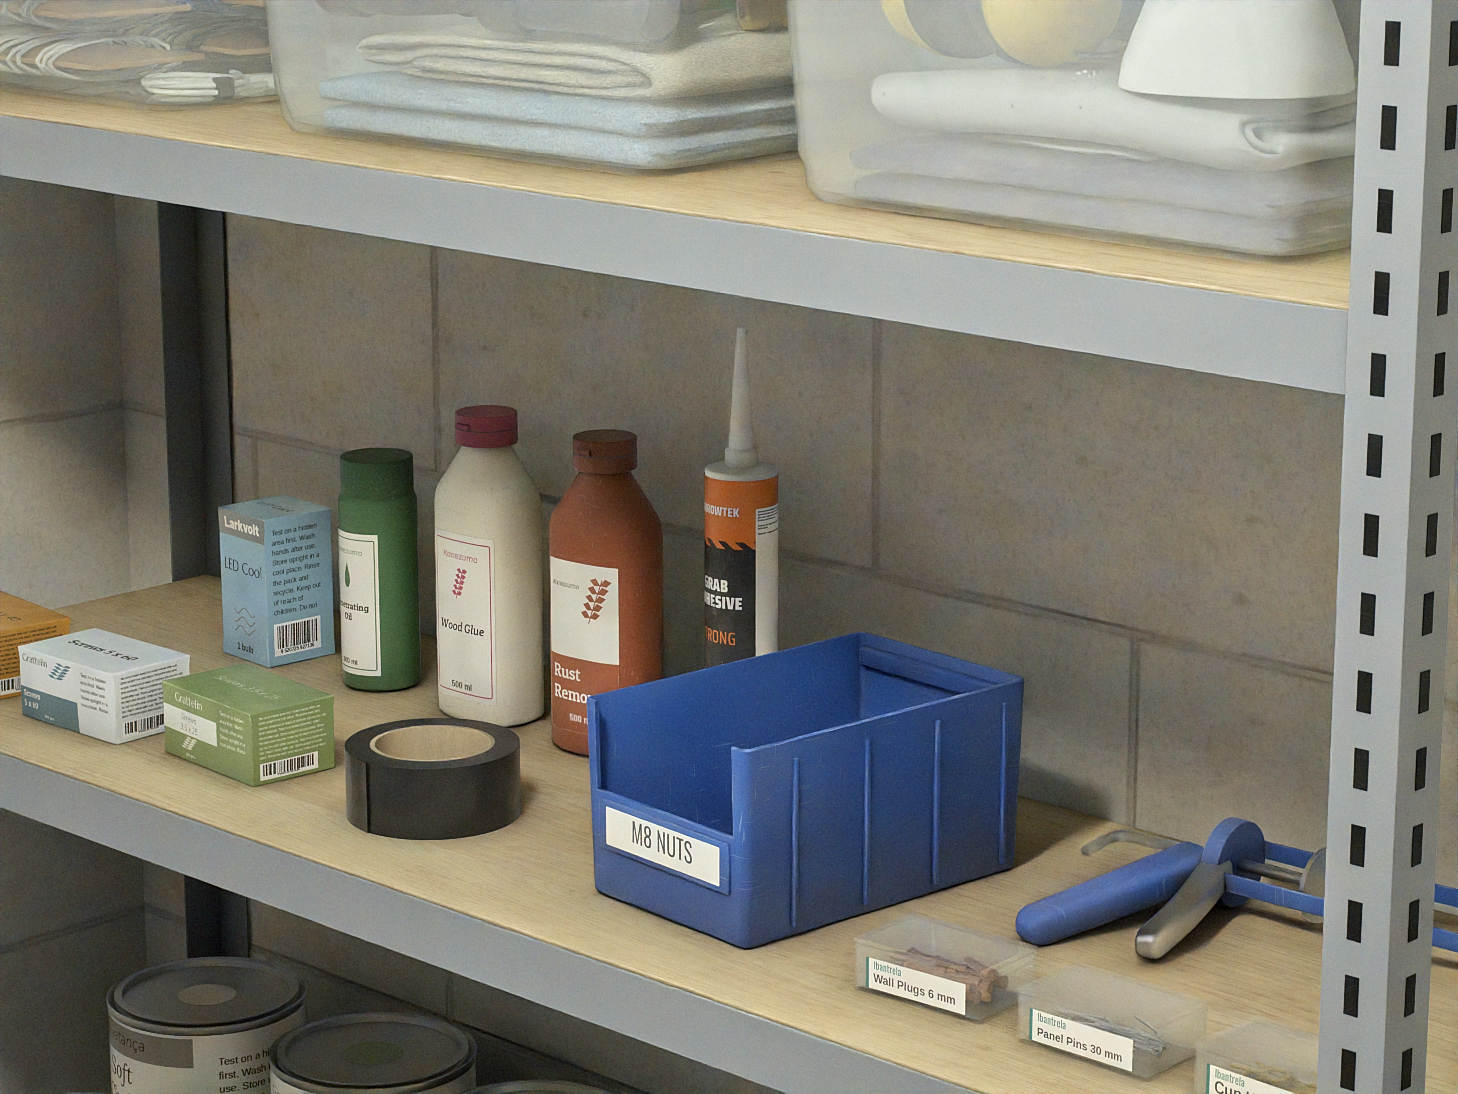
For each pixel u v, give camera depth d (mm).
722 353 2550
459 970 2208
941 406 2416
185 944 3131
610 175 2094
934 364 2414
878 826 2180
